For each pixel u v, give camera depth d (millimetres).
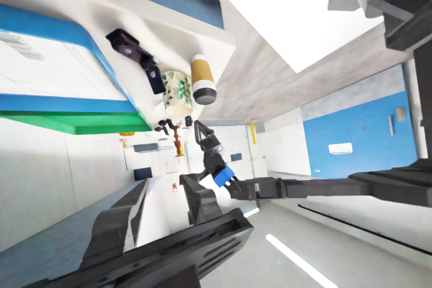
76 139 620
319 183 208
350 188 186
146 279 56
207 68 255
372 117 2333
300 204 4146
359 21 305
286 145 4311
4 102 277
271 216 4356
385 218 2444
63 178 516
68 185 534
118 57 235
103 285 63
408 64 1976
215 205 116
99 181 749
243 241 110
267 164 5341
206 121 3588
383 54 1689
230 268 2664
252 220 4300
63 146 540
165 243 78
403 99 2001
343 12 276
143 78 302
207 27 225
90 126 543
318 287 2075
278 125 4492
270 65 1536
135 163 1484
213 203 118
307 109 3385
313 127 3313
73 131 518
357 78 2324
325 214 3464
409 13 177
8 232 331
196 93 251
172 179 3616
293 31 303
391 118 2136
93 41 188
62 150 532
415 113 1937
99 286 63
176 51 242
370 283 2016
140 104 427
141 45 219
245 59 1364
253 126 5232
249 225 103
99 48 206
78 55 211
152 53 238
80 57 215
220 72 326
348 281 2091
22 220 363
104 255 65
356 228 2881
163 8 190
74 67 233
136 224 109
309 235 3223
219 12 253
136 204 98
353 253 2558
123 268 64
